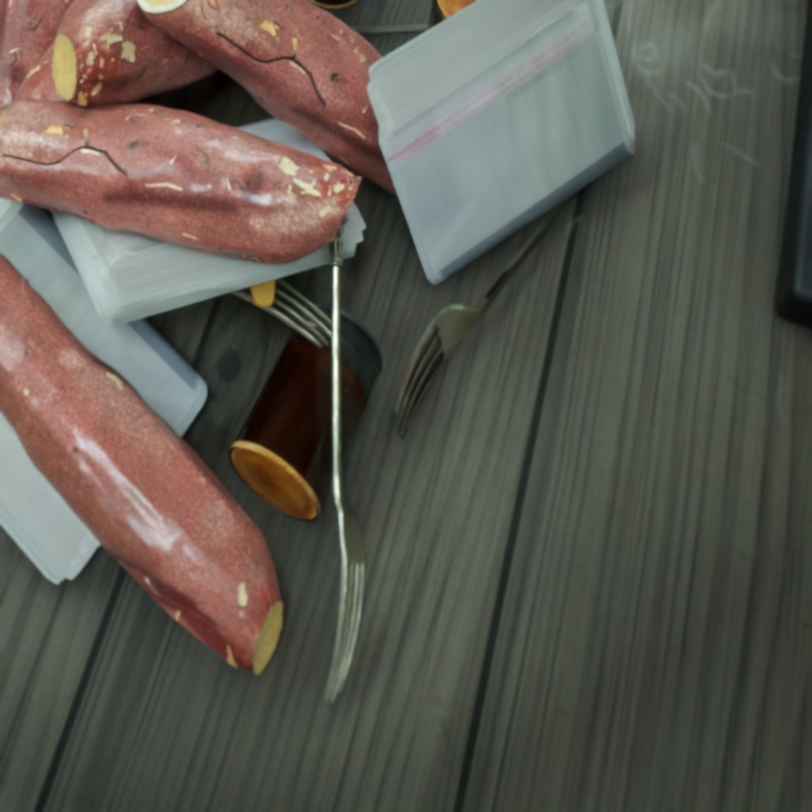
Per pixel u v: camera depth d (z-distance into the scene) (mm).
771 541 524
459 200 570
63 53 525
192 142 502
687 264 590
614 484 537
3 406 499
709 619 509
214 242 498
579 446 546
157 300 504
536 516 531
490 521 530
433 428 551
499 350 570
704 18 664
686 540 525
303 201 485
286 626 510
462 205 571
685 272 588
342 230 525
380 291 586
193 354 571
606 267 590
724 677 497
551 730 489
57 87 530
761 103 636
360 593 501
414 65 552
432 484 539
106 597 517
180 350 572
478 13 557
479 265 592
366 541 527
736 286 584
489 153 569
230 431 552
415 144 555
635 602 513
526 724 490
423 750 486
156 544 474
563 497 535
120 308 500
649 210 605
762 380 560
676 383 560
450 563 522
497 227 582
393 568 521
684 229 600
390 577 519
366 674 500
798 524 528
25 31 604
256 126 602
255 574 476
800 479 537
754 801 475
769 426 550
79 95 521
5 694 498
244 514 493
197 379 552
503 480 539
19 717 494
